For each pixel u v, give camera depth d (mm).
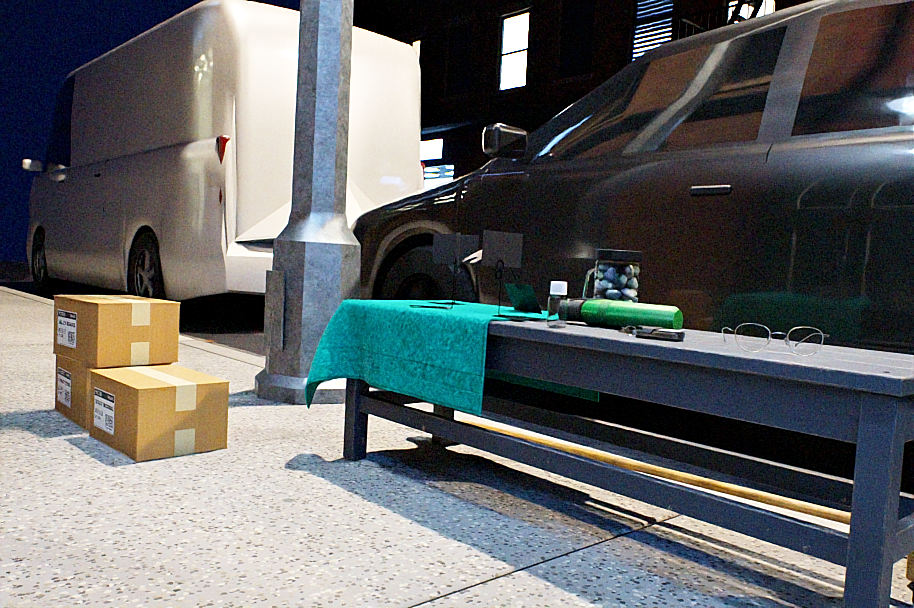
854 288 1950
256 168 5136
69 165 7404
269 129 5171
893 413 902
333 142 2464
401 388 1587
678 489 1132
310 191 2455
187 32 5271
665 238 2377
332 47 2441
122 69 6277
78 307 1973
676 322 1309
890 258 1893
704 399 1099
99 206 6569
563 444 1907
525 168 2865
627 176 2492
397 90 5909
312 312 2425
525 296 1663
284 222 5224
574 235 2651
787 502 1485
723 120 2302
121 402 1722
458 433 1501
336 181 2484
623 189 2495
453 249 1788
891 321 1879
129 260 6126
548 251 2740
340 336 1746
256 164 5132
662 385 1152
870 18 2080
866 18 2089
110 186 6296
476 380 1415
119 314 1930
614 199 2516
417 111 6047
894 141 1903
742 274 2180
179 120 5335
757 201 2143
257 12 5166
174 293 5358
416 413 1601
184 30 5315
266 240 5195
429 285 3318
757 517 1040
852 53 2075
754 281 2152
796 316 2055
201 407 1761
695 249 2300
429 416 1569
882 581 916
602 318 1386
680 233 2336
